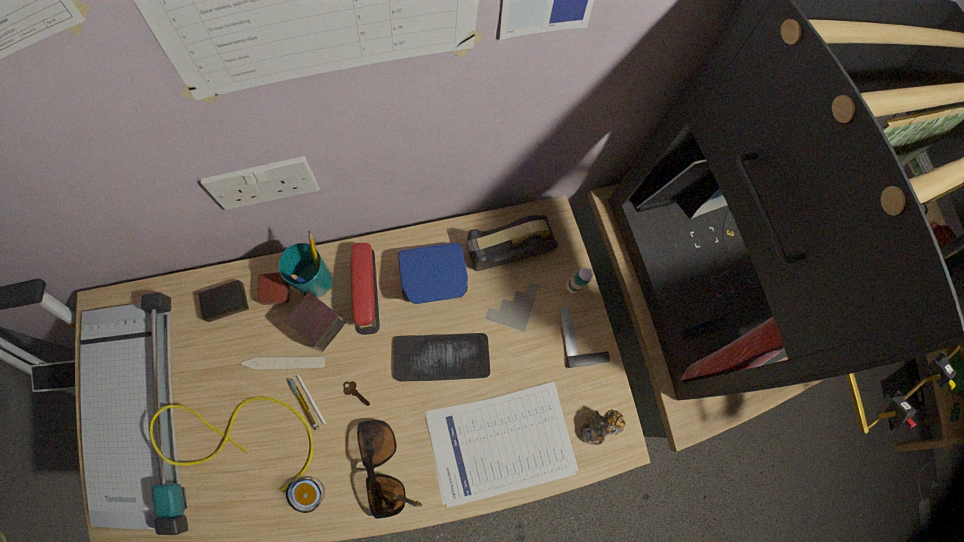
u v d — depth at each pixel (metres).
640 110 0.642
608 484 1.228
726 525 1.131
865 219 0.291
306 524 0.598
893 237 0.262
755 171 0.429
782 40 0.347
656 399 0.686
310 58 0.425
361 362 0.706
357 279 0.707
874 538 0.996
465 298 0.748
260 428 0.661
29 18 0.282
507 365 0.700
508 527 1.187
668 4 0.444
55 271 0.700
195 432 0.654
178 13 0.336
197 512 0.598
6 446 1.229
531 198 0.858
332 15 0.384
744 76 0.413
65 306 0.789
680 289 0.698
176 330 0.727
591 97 0.588
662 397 0.667
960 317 0.194
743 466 1.211
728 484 1.191
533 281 0.757
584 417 0.661
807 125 0.342
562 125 0.640
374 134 0.567
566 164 0.757
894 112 0.295
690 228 0.743
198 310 0.742
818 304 0.358
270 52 0.406
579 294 0.746
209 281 0.765
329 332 0.687
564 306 0.738
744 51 0.403
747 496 1.165
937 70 0.464
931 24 0.429
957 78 0.424
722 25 0.487
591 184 0.859
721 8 0.458
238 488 0.619
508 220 0.805
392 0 0.384
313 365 0.700
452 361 0.696
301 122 0.513
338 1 0.371
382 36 0.421
